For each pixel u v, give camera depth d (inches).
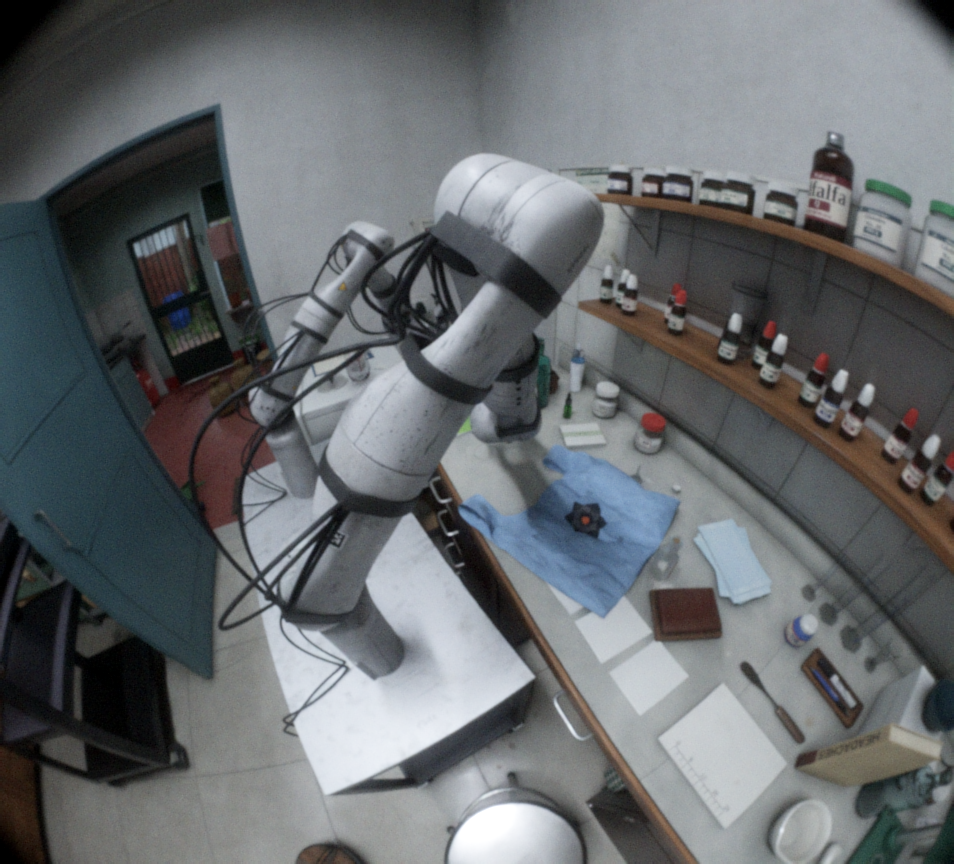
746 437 26.51
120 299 100.14
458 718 18.78
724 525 25.80
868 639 15.68
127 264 94.05
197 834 21.22
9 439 15.66
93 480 31.24
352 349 9.17
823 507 20.42
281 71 26.16
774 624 19.31
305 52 25.55
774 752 12.29
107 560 30.01
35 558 37.77
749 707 15.34
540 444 36.75
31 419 19.75
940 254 5.66
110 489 34.81
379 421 9.46
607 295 31.23
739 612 20.71
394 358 49.71
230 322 137.45
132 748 21.53
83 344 31.37
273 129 31.78
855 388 16.01
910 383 11.89
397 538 30.34
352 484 10.24
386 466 9.97
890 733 5.92
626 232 30.69
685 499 29.69
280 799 30.34
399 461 9.98
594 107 25.43
